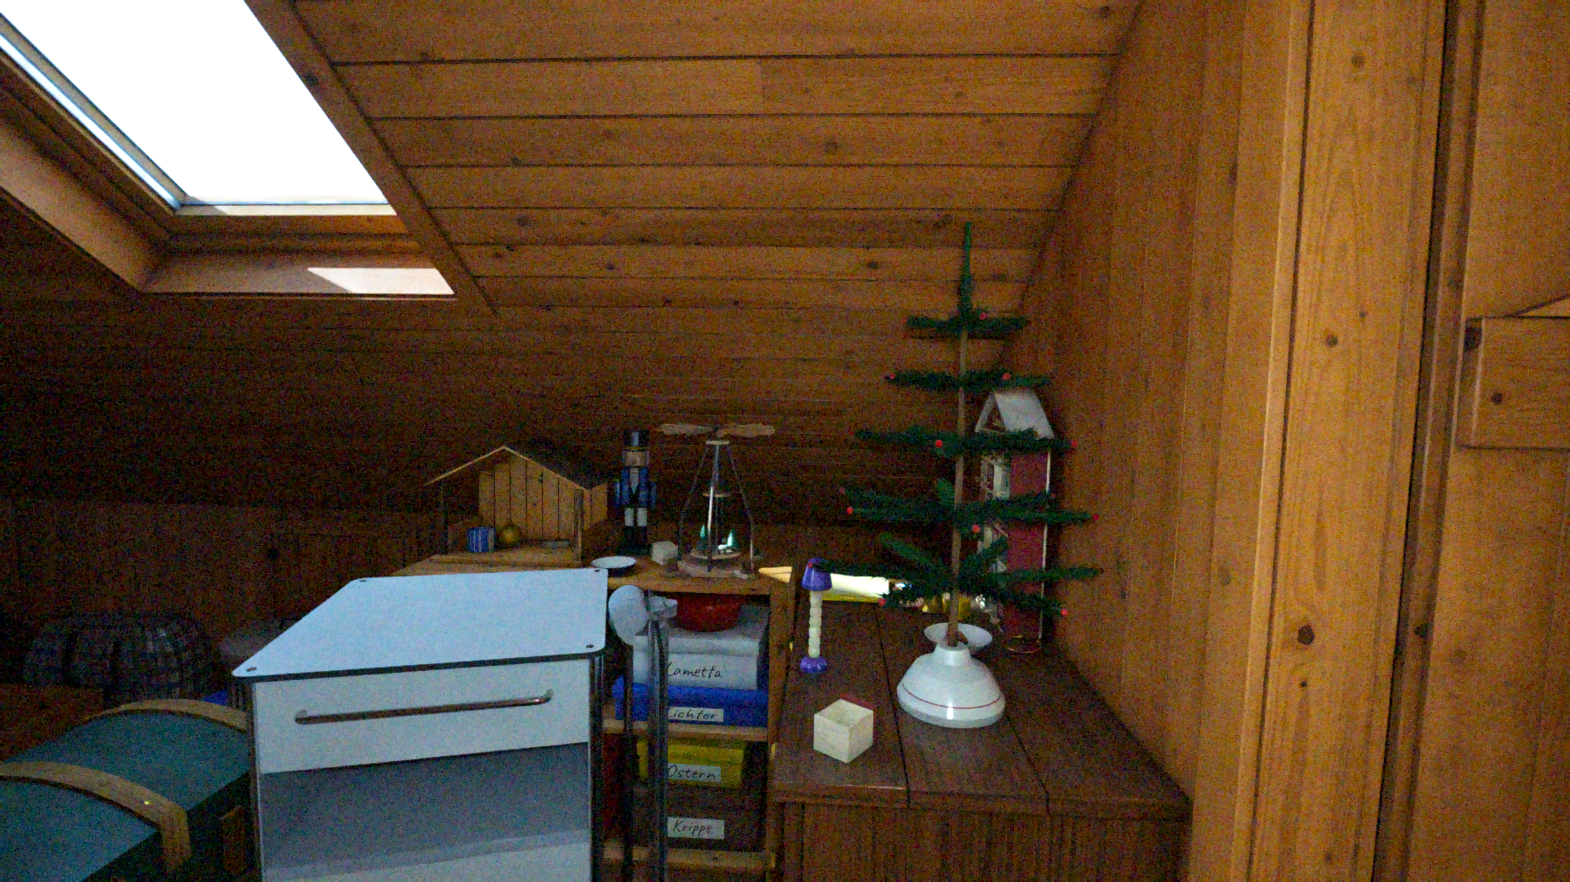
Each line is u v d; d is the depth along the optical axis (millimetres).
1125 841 724
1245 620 600
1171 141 786
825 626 1203
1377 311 562
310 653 899
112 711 1379
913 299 1427
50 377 1902
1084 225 1061
